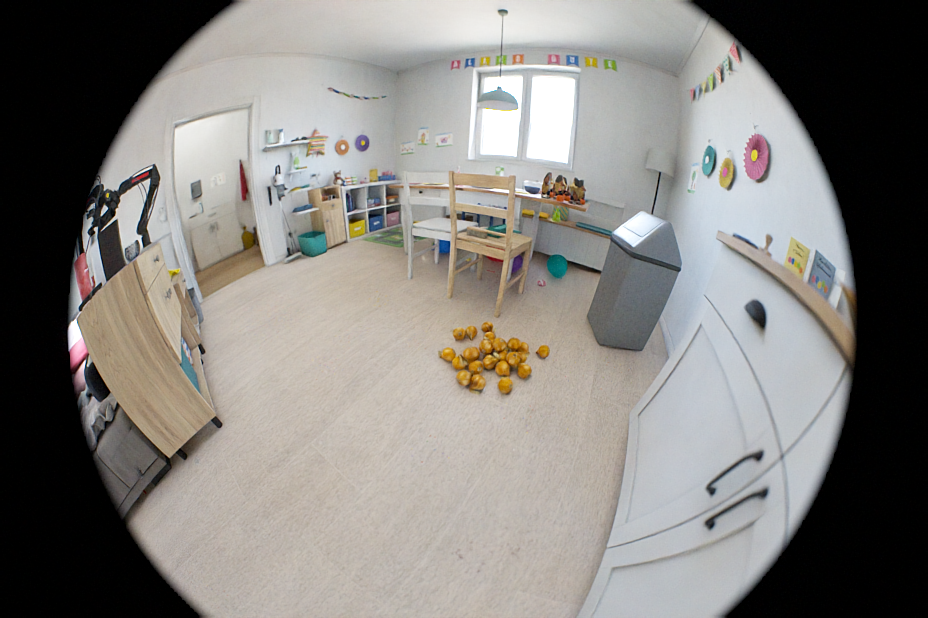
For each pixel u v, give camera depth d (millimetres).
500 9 803
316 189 2220
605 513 572
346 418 884
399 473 723
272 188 1903
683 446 380
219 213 2262
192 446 523
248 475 558
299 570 339
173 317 548
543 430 895
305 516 514
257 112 1210
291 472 636
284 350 1170
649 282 1059
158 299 395
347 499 609
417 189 1992
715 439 270
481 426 911
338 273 2057
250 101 1043
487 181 1144
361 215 3011
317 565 380
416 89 2456
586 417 939
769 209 312
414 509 619
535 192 1733
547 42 1281
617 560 320
